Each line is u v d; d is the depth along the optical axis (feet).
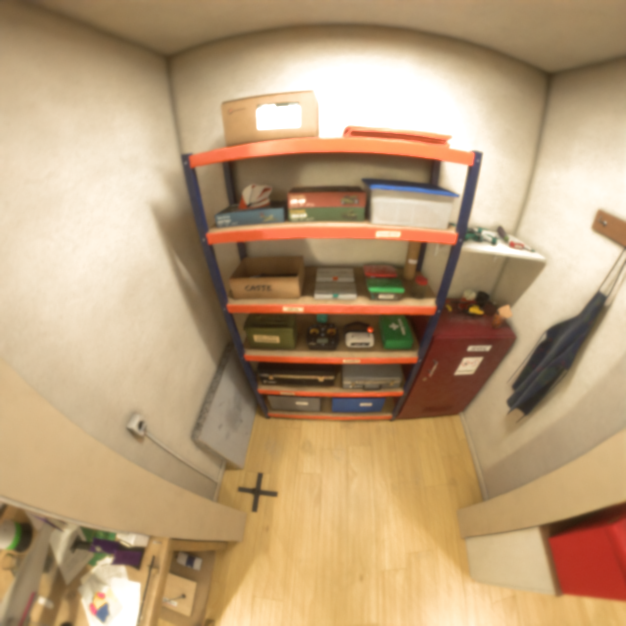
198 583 2.478
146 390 2.772
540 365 2.826
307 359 4.334
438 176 3.135
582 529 1.206
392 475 4.798
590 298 2.086
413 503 4.209
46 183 1.111
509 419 3.770
